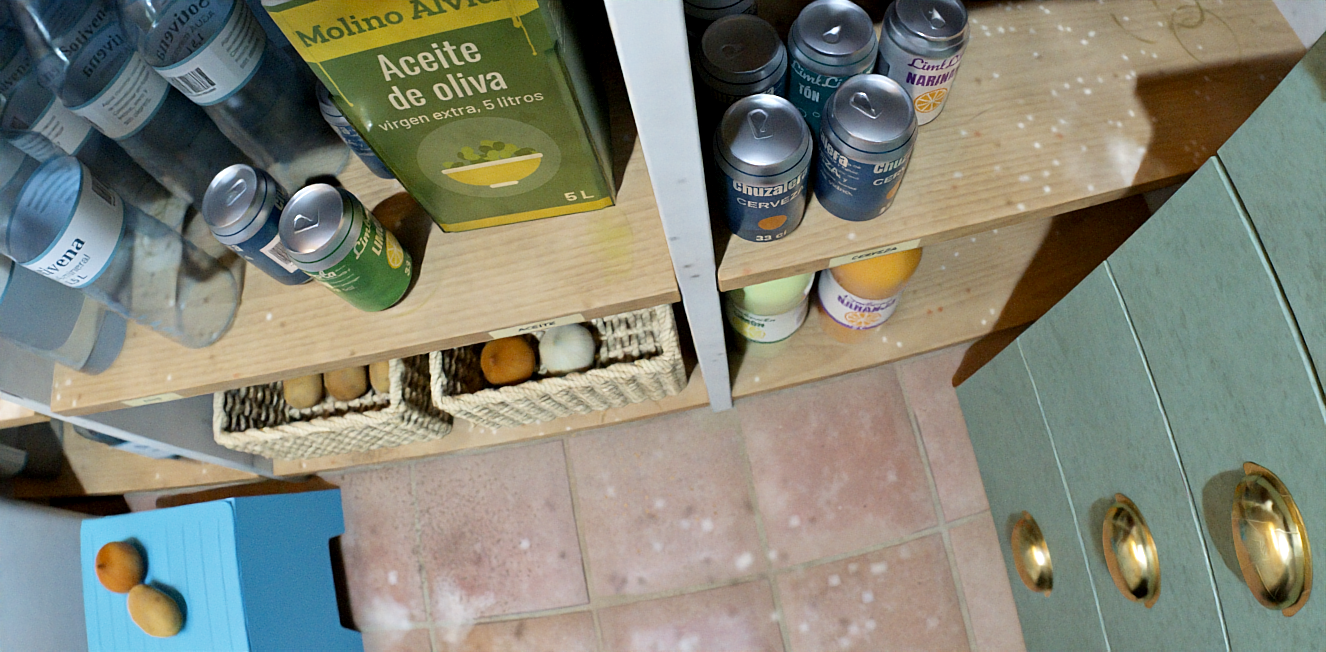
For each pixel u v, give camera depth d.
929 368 0.991
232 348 0.521
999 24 0.606
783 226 0.497
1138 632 0.461
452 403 0.745
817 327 0.929
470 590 0.896
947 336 0.908
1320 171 0.252
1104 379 0.496
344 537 0.935
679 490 0.945
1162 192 0.921
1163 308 0.406
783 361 0.912
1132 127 0.549
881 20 0.615
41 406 0.496
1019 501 0.700
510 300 0.523
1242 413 0.333
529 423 0.884
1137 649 0.462
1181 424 0.397
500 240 0.545
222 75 0.427
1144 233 0.415
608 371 0.750
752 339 0.835
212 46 0.405
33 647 0.607
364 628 0.874
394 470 0.978
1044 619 0.655
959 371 0.985
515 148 0.454
